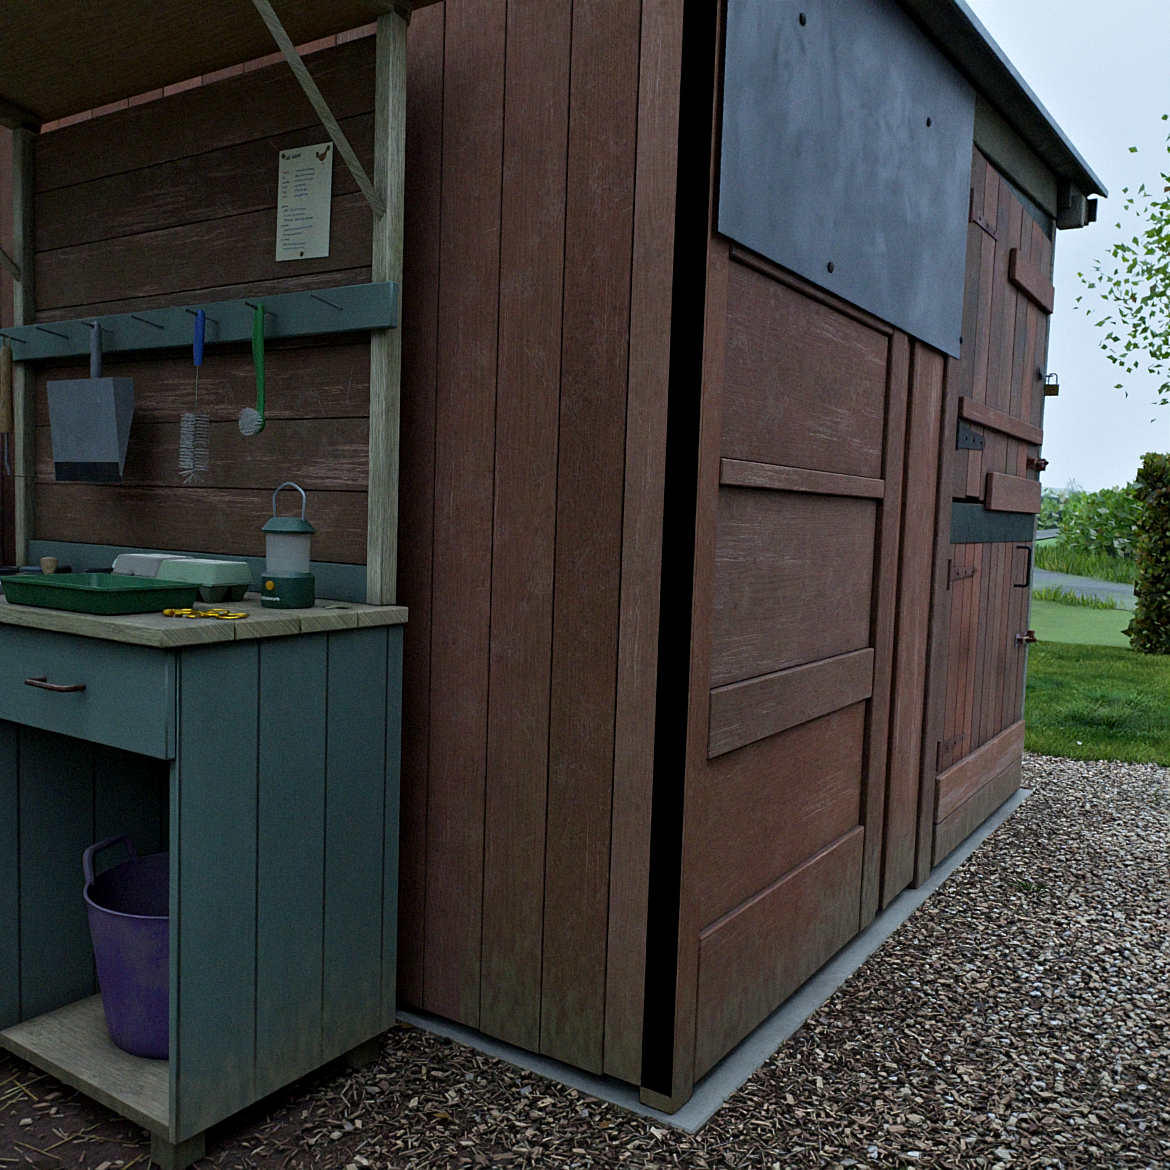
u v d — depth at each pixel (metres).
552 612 1.937
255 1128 1.788
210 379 2.230
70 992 2.011
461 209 2.006
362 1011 1.943
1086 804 4.049
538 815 1.974
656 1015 1.853
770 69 1.837
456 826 2.086
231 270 2.178
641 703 1.840
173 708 1.565
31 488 2.608
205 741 1.614
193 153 2.227
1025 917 2.851
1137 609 9.230
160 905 2.066
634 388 1.818
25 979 1.935
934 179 2.669
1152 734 5.448
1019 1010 2.308
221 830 1.651
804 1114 1.876
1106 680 7.218
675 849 1.816
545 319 1.912
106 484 2.452
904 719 2.844
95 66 2.279
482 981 2.068
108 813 2.050
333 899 1.862
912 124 2.495
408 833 2.158
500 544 1.993
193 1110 1.644
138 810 2.104
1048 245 3.952
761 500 1.998
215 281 2.207
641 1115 1.847
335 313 1.951
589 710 1.900
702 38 1.717
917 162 2.544
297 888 1.790
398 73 1.891
